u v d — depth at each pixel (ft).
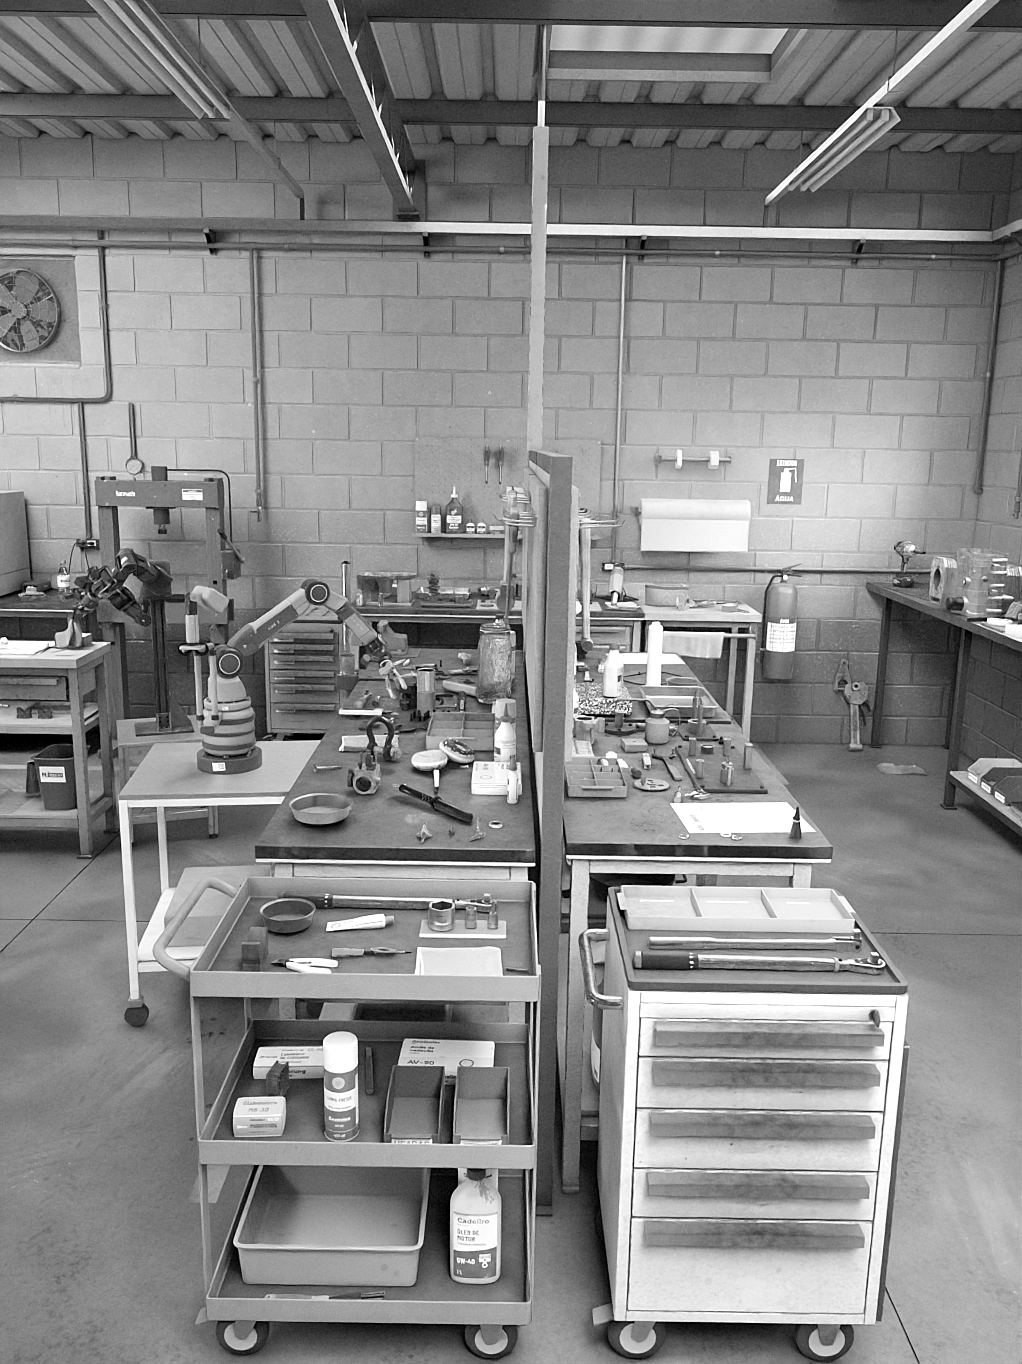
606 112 17.317
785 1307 6.883
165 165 19.983
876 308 20.472
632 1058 6.521
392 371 20.736
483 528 21.031
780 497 21.191
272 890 7.812
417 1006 10.300
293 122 17.488
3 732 20.304
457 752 9.911
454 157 19.938
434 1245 7.555
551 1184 8.528
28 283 20.406
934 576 17.920
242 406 20.867
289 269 20.346
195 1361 7.095
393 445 21.015
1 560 20.183
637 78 16.163
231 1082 7.399
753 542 21.385
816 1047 6.502
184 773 11.303
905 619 21.708
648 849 8.117
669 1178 6.627
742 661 21.885
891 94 13.352
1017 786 16.345
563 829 8.515
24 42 15.391
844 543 21.385
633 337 20.594
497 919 7.325
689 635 19.565
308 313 20.507
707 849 8.116
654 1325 7.083
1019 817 15.886
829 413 20.876
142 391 20.818
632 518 21.294
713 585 21.569
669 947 6.905
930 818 17.788
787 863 8.196
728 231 19.780
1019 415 19.543
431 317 20.519
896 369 20.690
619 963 6.935
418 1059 7.639
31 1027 11.070
